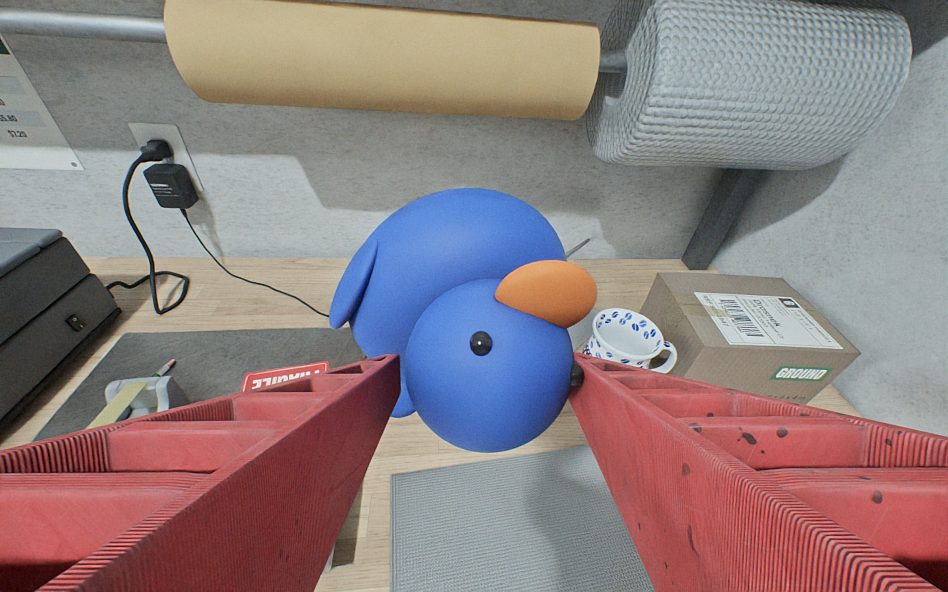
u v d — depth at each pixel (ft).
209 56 1.268
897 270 1.676
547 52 1.371
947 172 1.511
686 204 2.537
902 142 1.657
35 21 1.278
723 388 0.201
